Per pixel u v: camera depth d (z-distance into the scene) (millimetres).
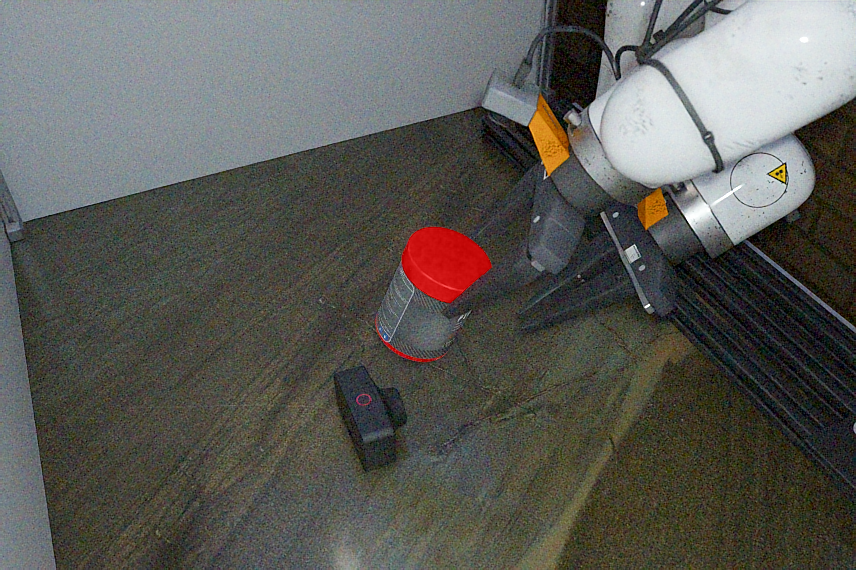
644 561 700
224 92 1085
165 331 916
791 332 867
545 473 769
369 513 737
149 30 991
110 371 870
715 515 733
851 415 789
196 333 913
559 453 786
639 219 693
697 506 741
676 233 655
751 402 830
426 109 1251
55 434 806
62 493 754
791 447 790
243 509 741
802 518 730
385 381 858
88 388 852
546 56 1266
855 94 442
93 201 1098
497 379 859
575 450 789
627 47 559
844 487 743
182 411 828
